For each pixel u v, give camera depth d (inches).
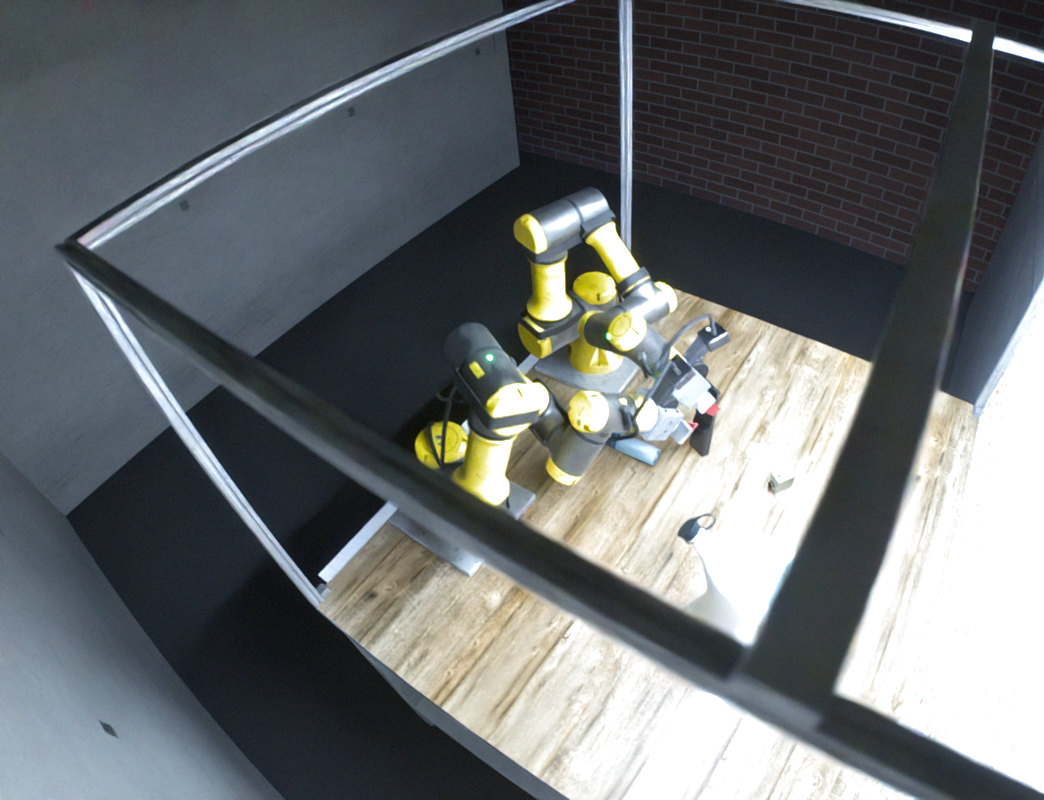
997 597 26.90
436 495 11.33
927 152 102.91
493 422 31.51
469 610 41.26
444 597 42.06
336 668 71.86
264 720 67.38
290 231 109.05
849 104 107.03
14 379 76.10
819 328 106.07
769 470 46.86
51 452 84.93
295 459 95.58
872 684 34.66
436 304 119.21
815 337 104.58
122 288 17.53
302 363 111.13
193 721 58.18
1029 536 26.11
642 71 130.47
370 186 120.23
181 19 75.51
